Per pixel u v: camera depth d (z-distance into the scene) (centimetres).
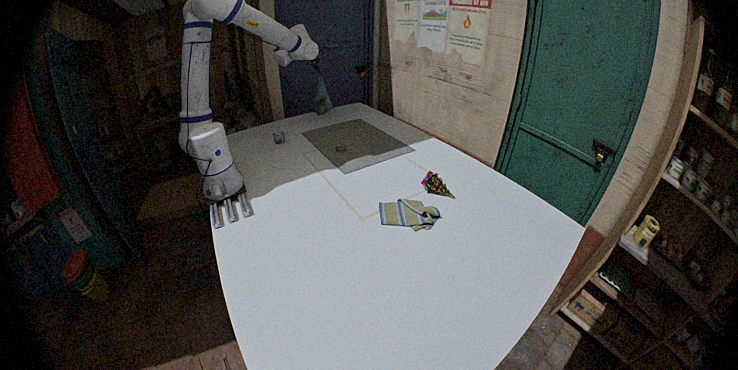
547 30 101.2
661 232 66.6
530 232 82.4
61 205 77.5
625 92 77.4
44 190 55.3
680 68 40.9
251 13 73.3
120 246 134.8
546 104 122.8
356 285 66.0
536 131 134.6
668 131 52.3
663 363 45.6
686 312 41.3
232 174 91.2
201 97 81.3
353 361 48.1
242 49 207.8
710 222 39.3
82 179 95.8
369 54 221.5
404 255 75.2
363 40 211.9
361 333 54.3
